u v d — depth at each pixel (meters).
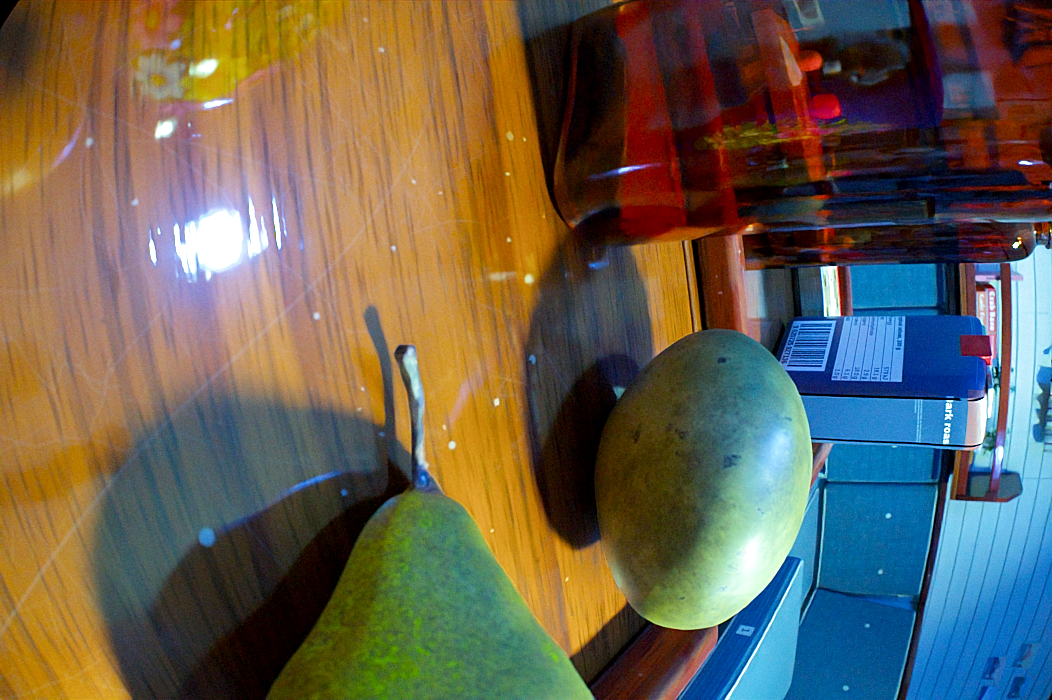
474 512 0.147
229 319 0.097
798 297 0.386
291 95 0.103
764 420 0.142
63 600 0.066
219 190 0.093
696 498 0.138
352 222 0.117
